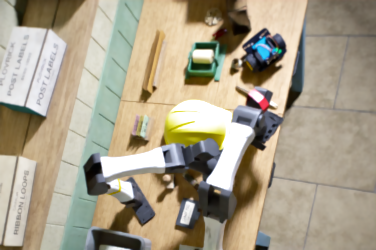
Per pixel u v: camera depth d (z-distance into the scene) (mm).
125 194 1201
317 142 1978
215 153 992
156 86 1425
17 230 848
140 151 1432
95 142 1401
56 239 1295
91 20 887
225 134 1274
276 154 2056
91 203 1457
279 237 1994
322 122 1981
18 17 962
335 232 1888
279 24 1275
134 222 1404
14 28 877
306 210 1957
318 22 2053
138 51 1494
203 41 1383
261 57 1212
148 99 1447
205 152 972
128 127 1468
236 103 1302
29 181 867
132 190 1273
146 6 1506
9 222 822
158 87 1436
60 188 1260
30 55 845
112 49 1373
